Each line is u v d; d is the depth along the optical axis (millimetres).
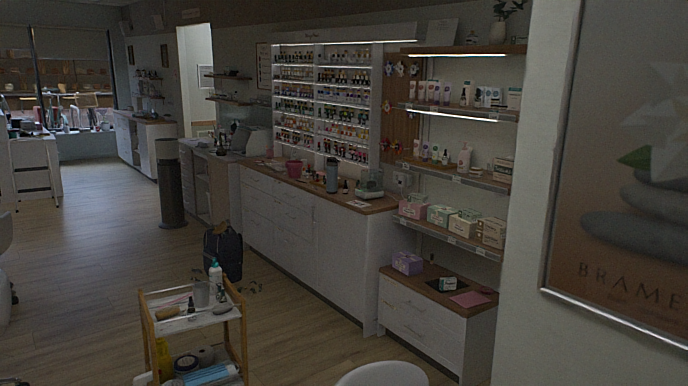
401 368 1911
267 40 4394
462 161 2692
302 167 4124
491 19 2639
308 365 2974
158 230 5265
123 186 7037
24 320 3460
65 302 3711
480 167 2641
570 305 1306
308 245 3691
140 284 4009
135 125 7789
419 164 2913
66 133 8450
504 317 1488
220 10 5387
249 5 4827
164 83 7388
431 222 2974
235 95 5215
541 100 1285
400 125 3288
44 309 3608
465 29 2784
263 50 4718
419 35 2959
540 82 1281
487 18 2658
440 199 3131
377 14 3357
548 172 1299
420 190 3267
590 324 1270
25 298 3769
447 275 3072
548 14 1238
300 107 4199
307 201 3612
